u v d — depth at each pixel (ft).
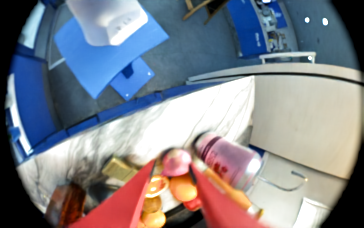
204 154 0.407
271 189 0.622
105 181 0.241
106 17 0.263
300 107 0.651
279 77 0.892
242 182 0.211
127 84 2.491
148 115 0.347
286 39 6.286
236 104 0.759
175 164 0.329
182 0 2.697
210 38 4.130
